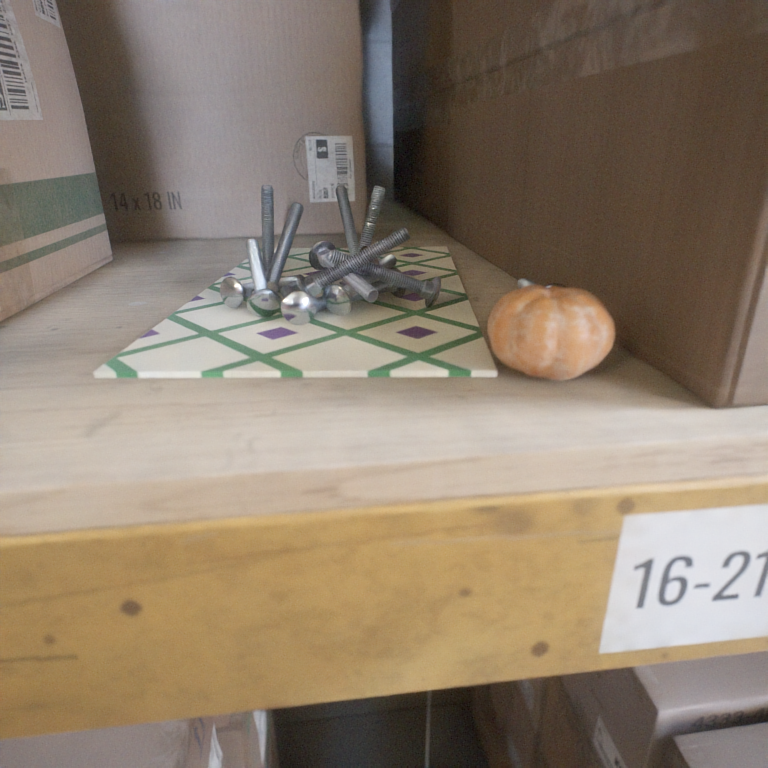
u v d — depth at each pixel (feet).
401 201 3.533
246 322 1.193
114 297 1.455
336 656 0.788
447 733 6.286
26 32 1.396
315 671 0.795
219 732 3.442
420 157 2.843
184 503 0.674
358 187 2.331
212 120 2.157
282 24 2.063
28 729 0.774
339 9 2.083
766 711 2.973
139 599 0.712
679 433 0.737
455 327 1.137
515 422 0.774
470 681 0.839
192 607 0.726
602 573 0.786
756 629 0.863
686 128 0.814
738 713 2.948
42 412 0.827
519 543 0.748
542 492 0.730
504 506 0.722
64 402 0.859
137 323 1.237
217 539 0.691
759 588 0.830
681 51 0.815
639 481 0.740
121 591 0.704
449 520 0.721
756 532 0.786
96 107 2.109
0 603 0.690
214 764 2.748
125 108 2.116
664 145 0.867
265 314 1.210
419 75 2.738
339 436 0.745
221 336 1.108
